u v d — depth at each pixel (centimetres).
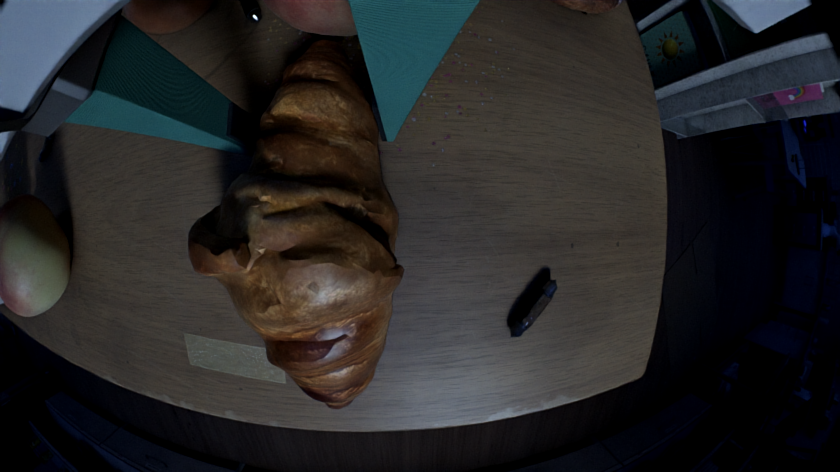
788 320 107.8
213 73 10.9
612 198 12.9
